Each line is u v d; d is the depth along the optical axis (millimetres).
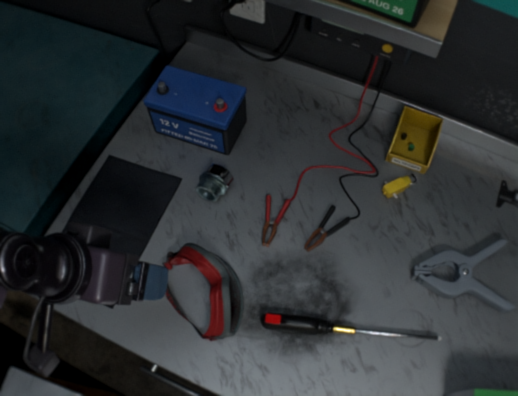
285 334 755
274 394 713
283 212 834
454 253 782
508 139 869
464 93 835
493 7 660
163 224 842
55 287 417
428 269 771
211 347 747
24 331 1601
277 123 936
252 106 955
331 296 783
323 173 887
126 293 478
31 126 934
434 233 832
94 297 438
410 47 604
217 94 838
